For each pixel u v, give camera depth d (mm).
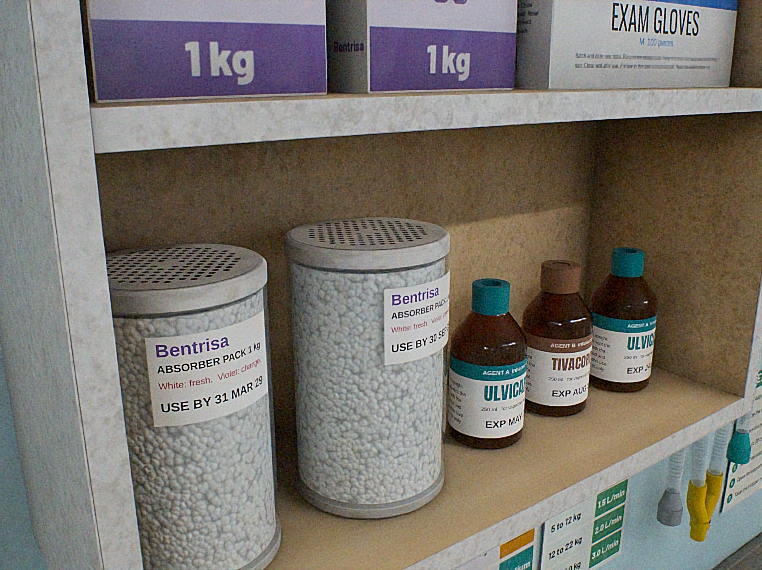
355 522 499
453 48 453
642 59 545
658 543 1080
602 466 567
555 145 733
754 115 628
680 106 521
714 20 594
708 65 603
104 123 290
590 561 963
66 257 289
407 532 488
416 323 469
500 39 477
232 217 541
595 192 780
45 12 264
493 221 704
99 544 325
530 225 737
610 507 961
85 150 284
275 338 587
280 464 574
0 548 500
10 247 372
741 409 683
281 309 584
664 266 727
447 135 646
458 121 400
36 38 265
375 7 409
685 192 695
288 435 616
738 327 675
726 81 626
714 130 660
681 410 658
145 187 497
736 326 676
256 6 370
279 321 586
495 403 579
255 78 380
